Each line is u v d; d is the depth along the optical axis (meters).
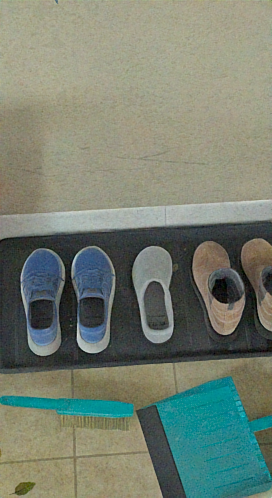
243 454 1.859
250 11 1.666
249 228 2.174
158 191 2.090
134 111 1.861
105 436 1.886
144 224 2.174
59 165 1.987
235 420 1.903
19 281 2.109
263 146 1.985
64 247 2.166
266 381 1.960
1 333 2.026
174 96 1.833
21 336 2.022
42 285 1.999
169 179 2.056
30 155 1.952
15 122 1.863
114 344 2.006
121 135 1.919
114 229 2.182
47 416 1.913
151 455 1.860
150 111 1.864
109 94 1.815
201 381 1.960
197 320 2.046
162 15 1.657
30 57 1.718
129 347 2.005
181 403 1.925
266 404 1.928
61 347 2.005
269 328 1.977
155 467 1.845
